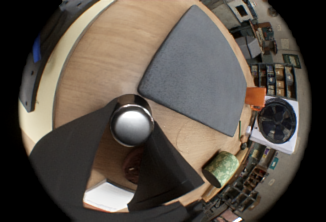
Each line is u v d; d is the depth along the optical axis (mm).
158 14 77
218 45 110
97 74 67
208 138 166
